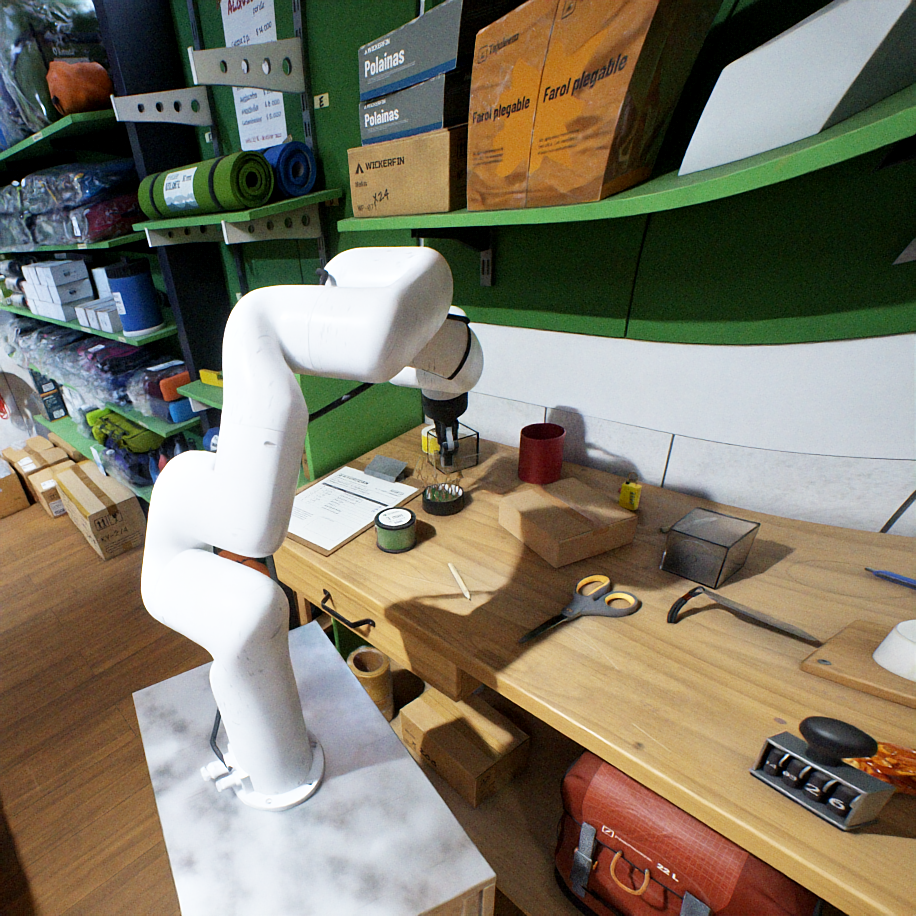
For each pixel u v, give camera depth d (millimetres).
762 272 856
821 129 637
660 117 729
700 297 909
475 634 852
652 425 1053
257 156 1263
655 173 789
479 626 864
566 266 1042
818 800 591
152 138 1672
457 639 850
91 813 1696
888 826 591
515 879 1160
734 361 919
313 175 1366
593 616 839
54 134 1776
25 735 1997
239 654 561
